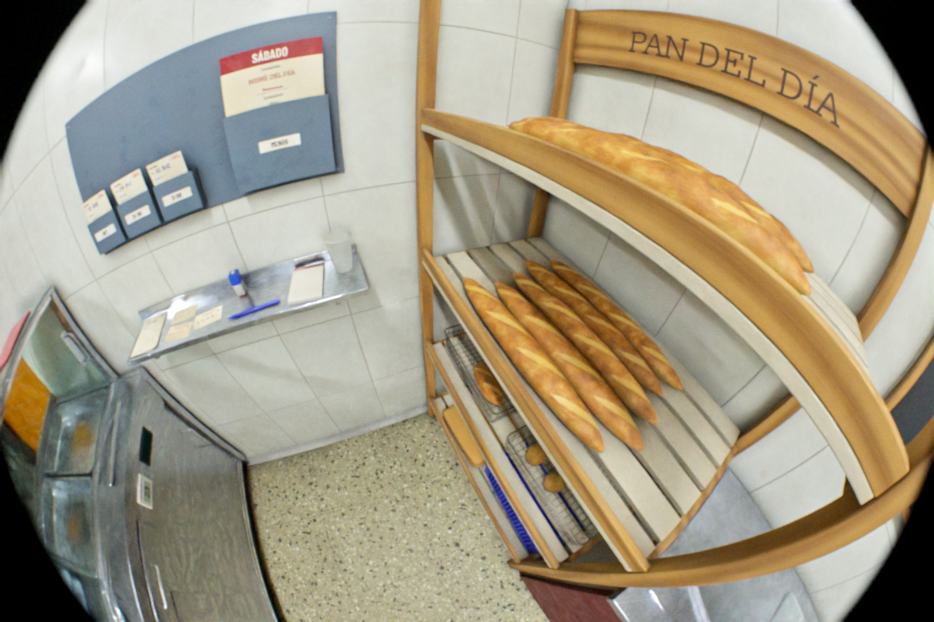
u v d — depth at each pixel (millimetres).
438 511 1097
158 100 245
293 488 1065
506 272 760
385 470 1218
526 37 527
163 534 322
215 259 543
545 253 852
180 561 316
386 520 1038
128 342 472
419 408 1473
